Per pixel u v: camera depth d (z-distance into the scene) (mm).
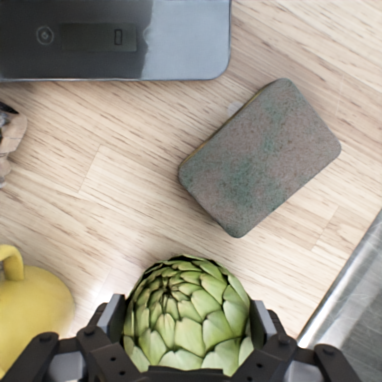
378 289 265
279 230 255
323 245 259
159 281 185
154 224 253
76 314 268
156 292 182
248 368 125
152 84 231
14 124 199
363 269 260
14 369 128
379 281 263
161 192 248
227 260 260
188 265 196
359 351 474
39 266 258
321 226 255
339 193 250
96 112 235
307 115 206
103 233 254
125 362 126
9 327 189
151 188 247
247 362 129
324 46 228
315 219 254
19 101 232
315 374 143
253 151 210
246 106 208
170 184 246
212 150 210
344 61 230
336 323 270
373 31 227
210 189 215
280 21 224
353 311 268
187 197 249
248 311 200
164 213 251
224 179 214
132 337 188
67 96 232
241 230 221
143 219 252
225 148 210
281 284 265
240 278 263
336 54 229
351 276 260
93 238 254
